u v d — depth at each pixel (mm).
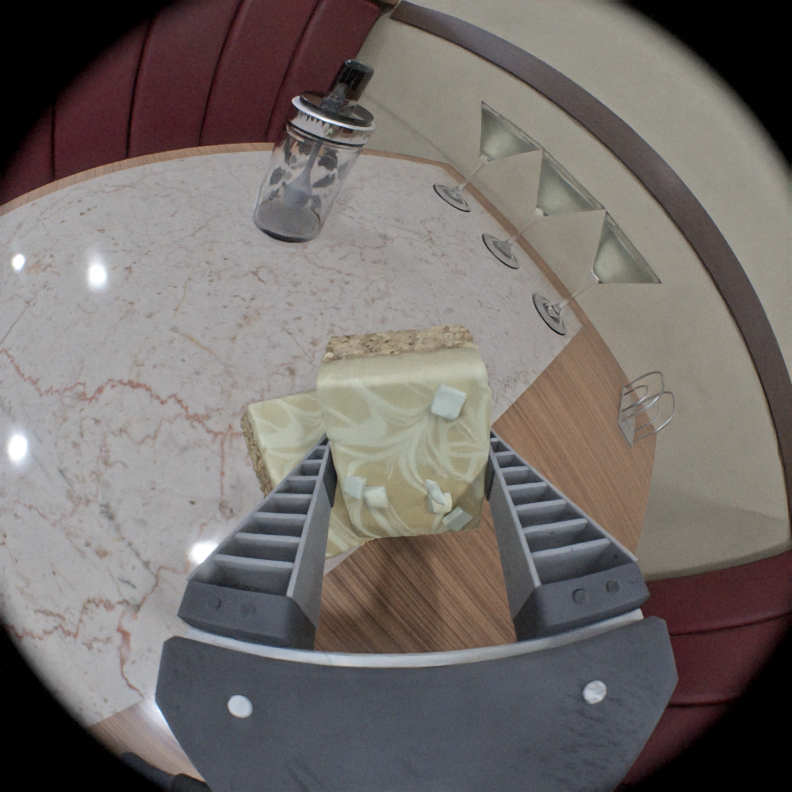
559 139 424
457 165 580
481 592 201
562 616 63
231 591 73
